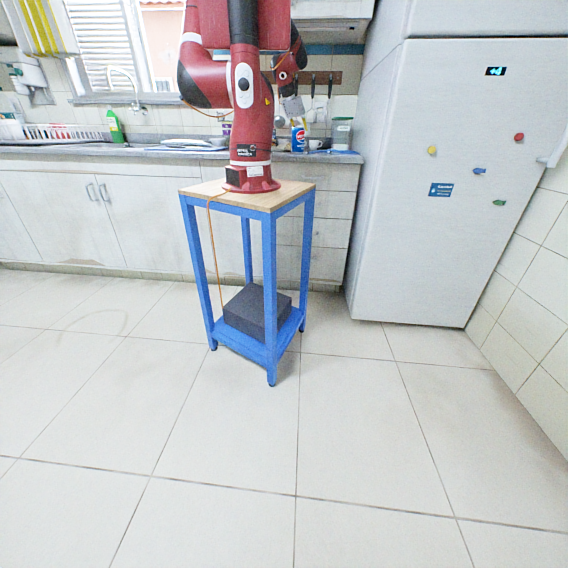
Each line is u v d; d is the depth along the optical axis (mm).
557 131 733
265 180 706
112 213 1235
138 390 870
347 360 1002
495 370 974
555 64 661
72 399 836
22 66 1315
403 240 949
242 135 637
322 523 583
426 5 631
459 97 716
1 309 1238
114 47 1380
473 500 625
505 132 747
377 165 888
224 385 893
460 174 816
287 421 787
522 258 879
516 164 786
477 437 756
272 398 853
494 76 686
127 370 940
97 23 1335
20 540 550
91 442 723
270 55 1282
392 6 793
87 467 671
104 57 1412
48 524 573
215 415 799
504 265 956
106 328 1135
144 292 1390
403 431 767
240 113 621
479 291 1027
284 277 1324
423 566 528
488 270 976
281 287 1435
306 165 1033
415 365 987
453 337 1127
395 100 736
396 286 1055
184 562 526
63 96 1473
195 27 680
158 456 696
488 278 995
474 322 1101
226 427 767
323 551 544
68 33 1192
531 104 708
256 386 892
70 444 718
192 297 1357
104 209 1229
